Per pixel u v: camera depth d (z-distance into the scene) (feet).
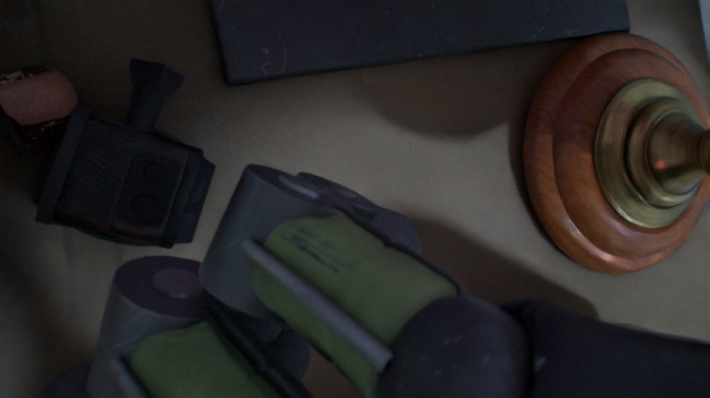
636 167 0.965
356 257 0.220
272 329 0.344
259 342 0.253
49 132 0.690
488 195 0.994
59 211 0.555
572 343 0.181
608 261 1.043
